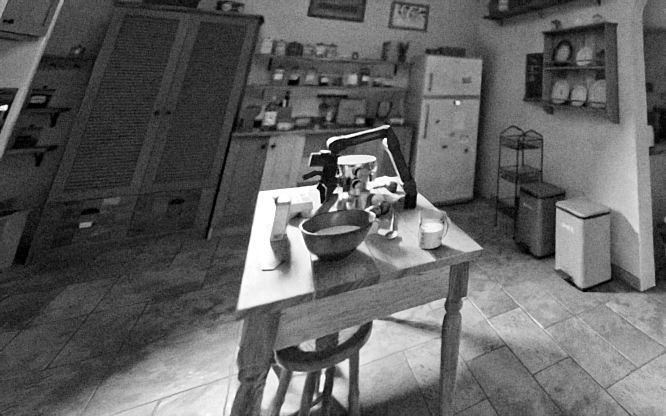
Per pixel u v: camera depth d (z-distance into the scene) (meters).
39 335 1.817
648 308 2.198
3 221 2.325
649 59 10.617
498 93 4.402
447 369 1.257
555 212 2.918
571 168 3.132
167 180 2.895
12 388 1.513
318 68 4.028
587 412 1.488
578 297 2.288
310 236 1.195
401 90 4.469
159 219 2.819
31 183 2.798
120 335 1.835
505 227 3.351
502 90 4.336
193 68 3.106
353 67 4.228
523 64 4.057
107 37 2.859
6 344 1.754
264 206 1.727
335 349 1.231
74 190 2.619
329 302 1.111
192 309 2.053
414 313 2.081
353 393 1.283
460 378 1.637
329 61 4.102
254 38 3.456
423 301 1.256
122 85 2.862
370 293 1.175
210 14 3.236
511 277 2.497
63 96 2.973
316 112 3.928
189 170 2.972
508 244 3.003
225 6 3.391
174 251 2.708
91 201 2.649
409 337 1.886
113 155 2.763
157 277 2.360
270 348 1.012
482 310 2.128
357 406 1.280
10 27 2.098
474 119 4.218
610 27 2.945
